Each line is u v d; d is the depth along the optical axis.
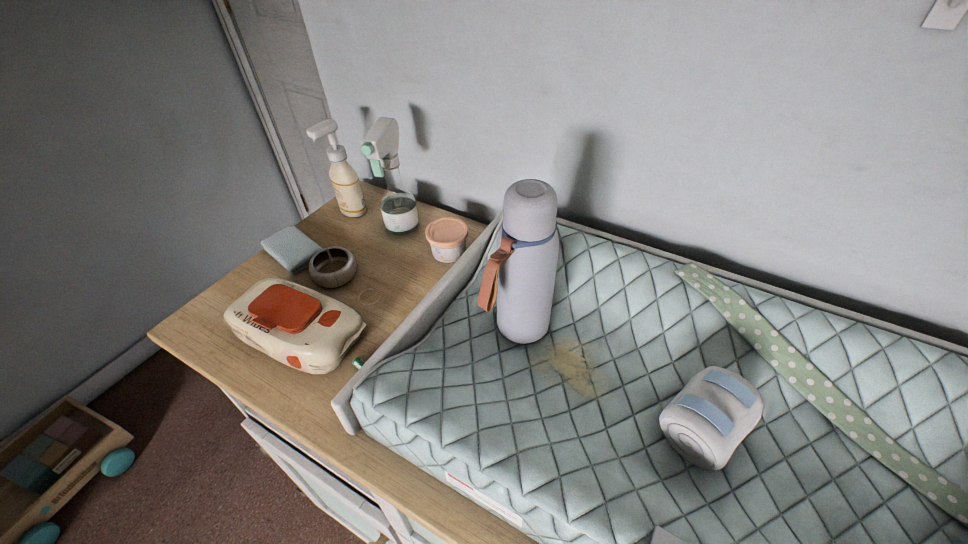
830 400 0.500
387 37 0.691
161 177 1.504
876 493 0.443
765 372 0.529
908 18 0.392
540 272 0.481
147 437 1.447
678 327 0.572
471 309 0.628
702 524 0.395
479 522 0.461
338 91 0.825
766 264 0.608
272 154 1.850
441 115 0.735
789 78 0.463
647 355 0.566
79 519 1.273
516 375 0.549
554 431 0.473
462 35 0.623
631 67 0.536
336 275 0.690
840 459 0.468
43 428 1.379
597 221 0.709
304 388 0.580
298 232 0.780
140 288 1.569
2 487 1.284
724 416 0.435
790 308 0.547
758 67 0.471
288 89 1.570
